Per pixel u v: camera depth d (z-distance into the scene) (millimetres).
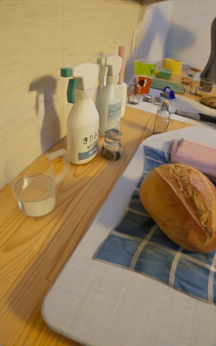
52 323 195
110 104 524
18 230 324
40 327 214
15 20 291
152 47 1182
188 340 187
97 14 515
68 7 398
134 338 189
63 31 417
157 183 284
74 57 494
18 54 329
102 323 201
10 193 386
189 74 1349
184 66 1513
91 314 208
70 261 258
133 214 328
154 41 1187
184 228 252
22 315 222
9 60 316
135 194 363
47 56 402
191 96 965
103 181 436
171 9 1400
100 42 589
